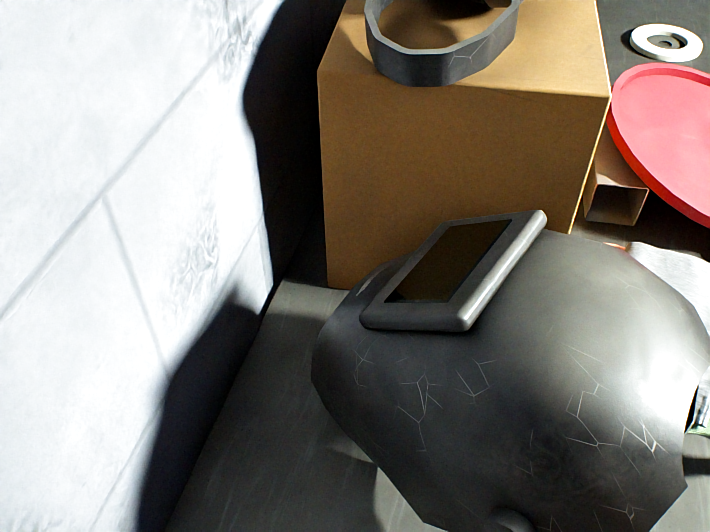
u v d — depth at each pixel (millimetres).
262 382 661
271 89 642
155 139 446
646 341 423
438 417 444
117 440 471
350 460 602
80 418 419
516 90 536
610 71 1074
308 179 826
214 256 581
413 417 463
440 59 513
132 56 402
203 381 609
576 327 420
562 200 606
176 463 582
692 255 781
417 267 508
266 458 604
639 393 408
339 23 614
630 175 791
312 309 727
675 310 454
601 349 413
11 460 360
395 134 587
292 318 718
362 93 563
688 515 564
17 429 360
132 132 417
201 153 518
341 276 731
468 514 480
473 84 540
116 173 408
